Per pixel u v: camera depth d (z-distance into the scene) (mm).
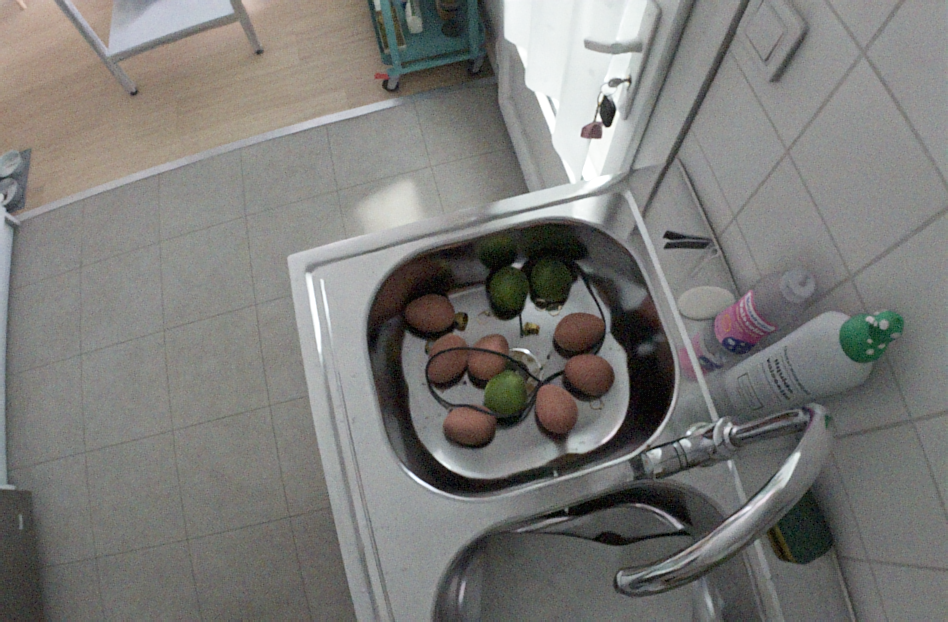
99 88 1987
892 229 433
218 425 1548
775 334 665
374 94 1941
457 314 861
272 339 1637
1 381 1562
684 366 702
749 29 529
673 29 659
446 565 622
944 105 345
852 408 541
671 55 706
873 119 420
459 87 1946
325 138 1878
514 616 734
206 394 1578
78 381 1585
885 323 397
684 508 724
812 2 444
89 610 1355
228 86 1967
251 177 1827
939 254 387
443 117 1904
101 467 1497
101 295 1683
